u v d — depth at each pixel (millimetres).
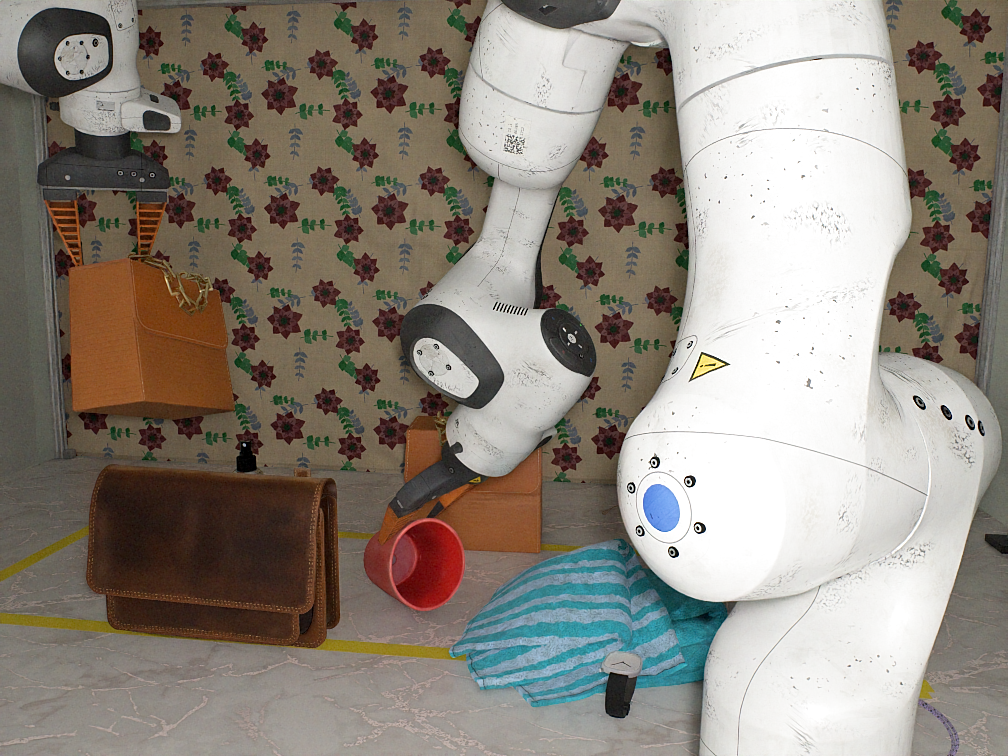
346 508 1420
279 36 1549
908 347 1480
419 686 841
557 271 1547
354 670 871
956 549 421
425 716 786
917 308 1468
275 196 1595
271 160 1585
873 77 384
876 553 383
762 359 359
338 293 1612
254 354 1649
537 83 583
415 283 1588
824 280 369
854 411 353
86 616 985
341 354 1630
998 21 1385
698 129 412
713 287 397
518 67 580
